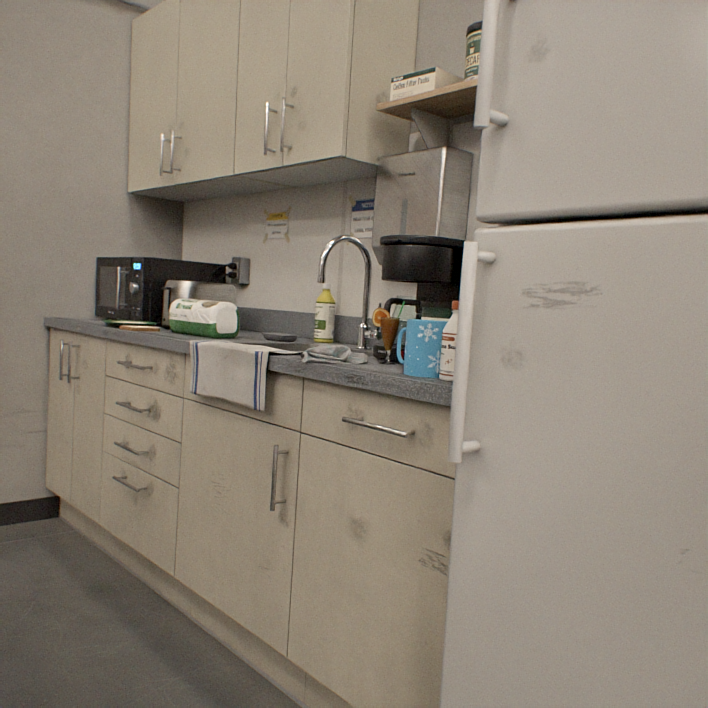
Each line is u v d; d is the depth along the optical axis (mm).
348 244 2528
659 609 906
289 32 2314
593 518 973
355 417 1589
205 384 2026
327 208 2621
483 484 1113
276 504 1827
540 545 1037
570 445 997
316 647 1702
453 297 1884
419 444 1439
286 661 1907
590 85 973
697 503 869
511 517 1074
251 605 1917
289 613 1788
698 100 866
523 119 1054
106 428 2661
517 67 1062
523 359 1054
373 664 1550
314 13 2214
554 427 1016
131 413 2495
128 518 2514
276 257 2874
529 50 1046
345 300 2547
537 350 1036
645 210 924
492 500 1100
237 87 2554
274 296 2888
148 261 2831
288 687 1900
